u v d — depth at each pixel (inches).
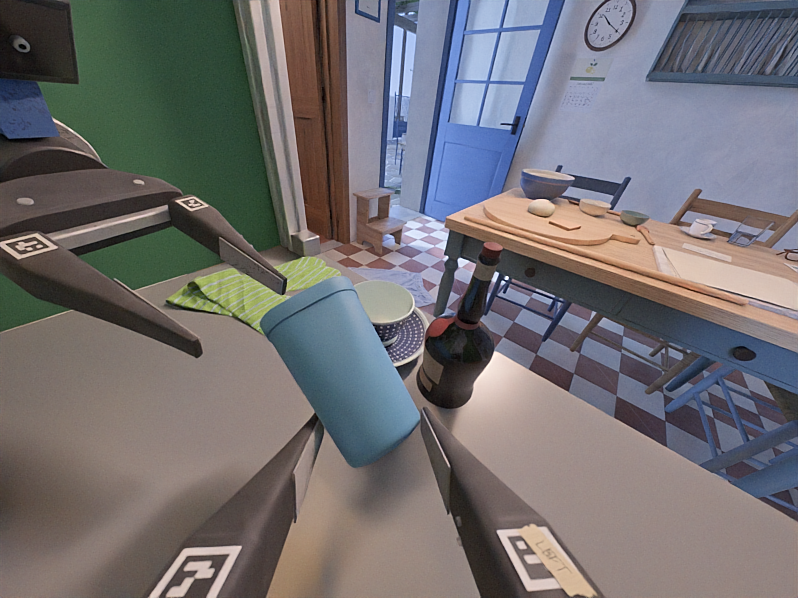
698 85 63.29
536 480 8.17
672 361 59.37
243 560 2.51
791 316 22.37
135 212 6.91
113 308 4.98
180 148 12.88
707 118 64.60
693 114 65.73
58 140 6.24
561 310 55.36
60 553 6.04
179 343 5.31
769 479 26.68
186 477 7.50
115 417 8.67
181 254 15.03
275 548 3.11
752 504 8.03
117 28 9.85
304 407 9.52
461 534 3.45
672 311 26.24
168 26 10.78
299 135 82.14
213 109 13.15
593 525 7.33
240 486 7.44
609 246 32.61
